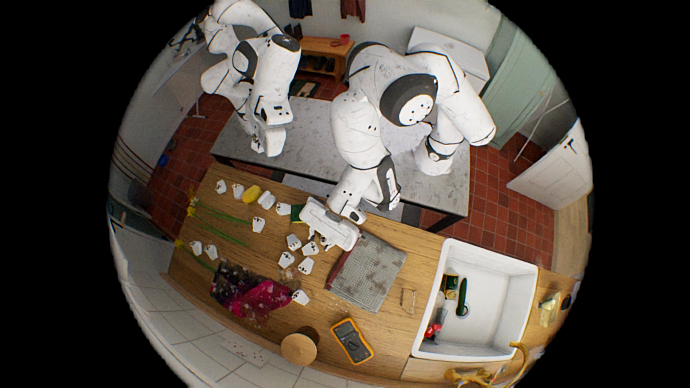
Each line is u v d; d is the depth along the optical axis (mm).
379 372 619
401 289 723
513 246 1664
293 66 378
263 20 388
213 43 470
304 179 1500
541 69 860
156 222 1691
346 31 1826
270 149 492
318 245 772
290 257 723
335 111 385
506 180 1888
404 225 800
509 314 798
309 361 502
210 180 854
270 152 501
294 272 737
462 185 827
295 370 518
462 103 428
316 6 1551
